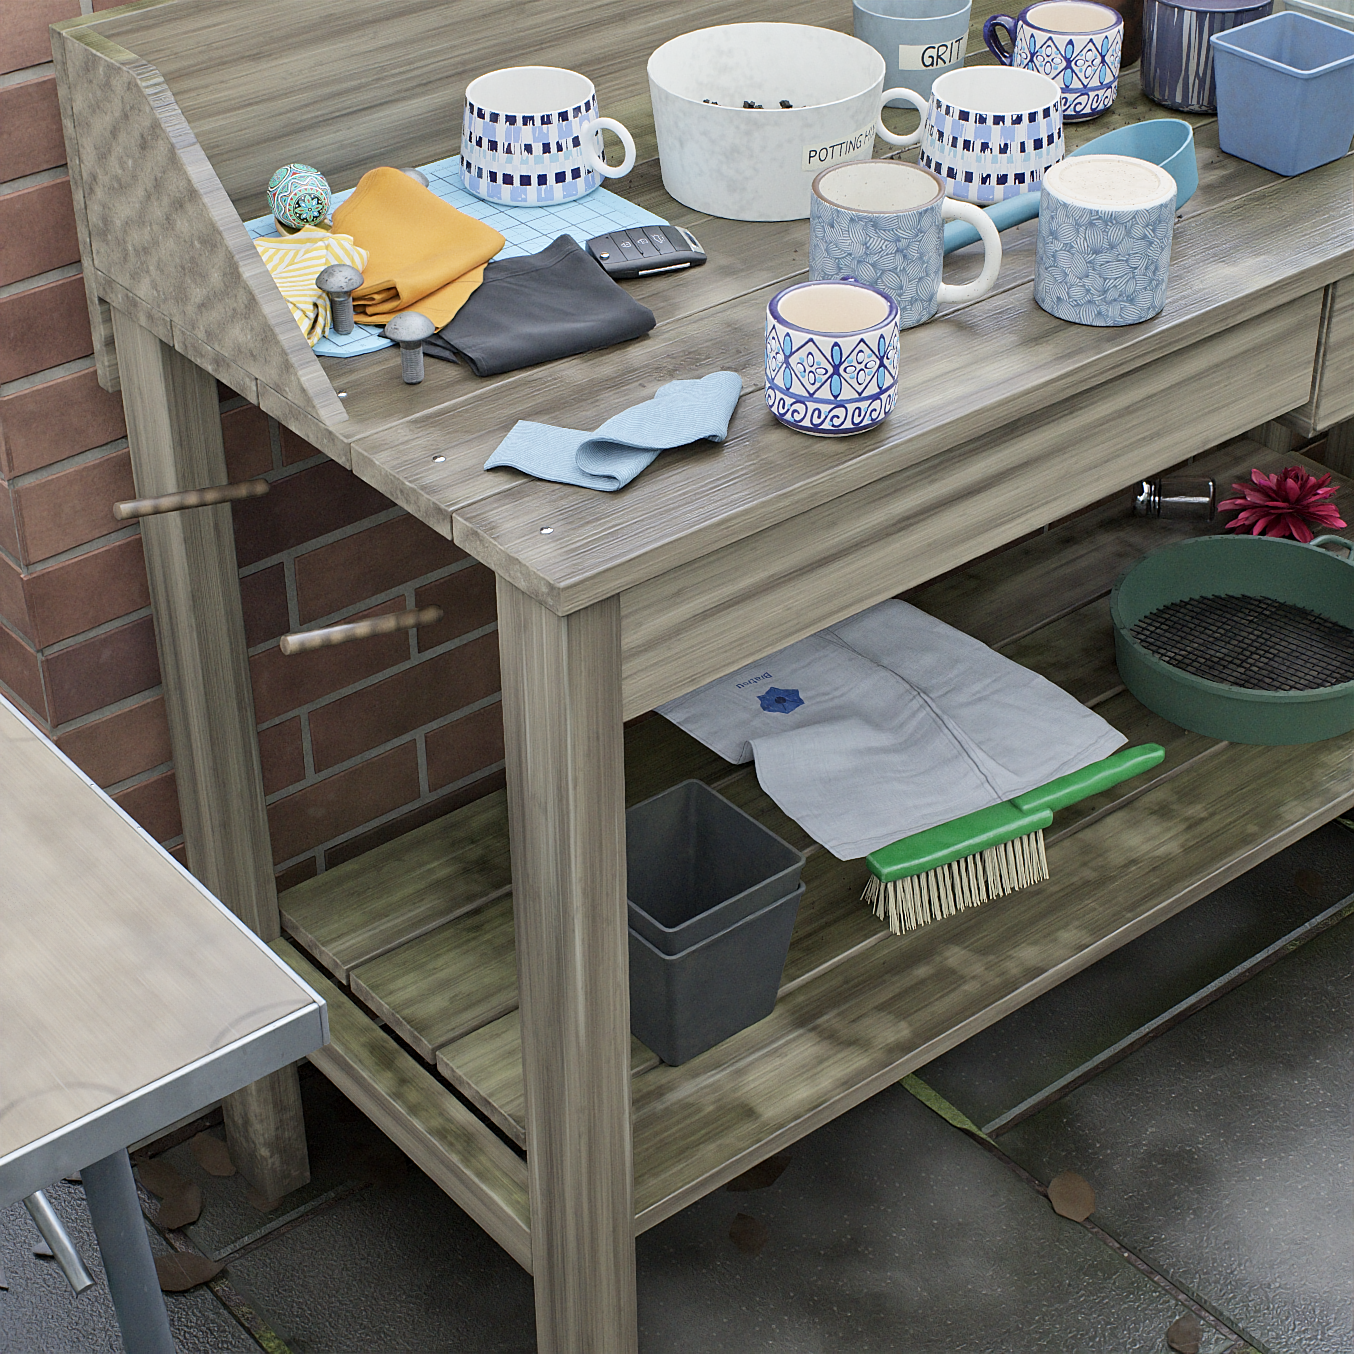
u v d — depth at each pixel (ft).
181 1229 7.397
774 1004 6.611
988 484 5.648
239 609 6.430
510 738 5.283
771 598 5.354
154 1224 7.407
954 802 7.339
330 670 7.288
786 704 7.739
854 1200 7.452
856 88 6.371
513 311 5.720
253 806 6.744
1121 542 8.488
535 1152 5.907
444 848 7.200
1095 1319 7.079
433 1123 6.412
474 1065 6.486
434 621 5.310
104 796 4.340
